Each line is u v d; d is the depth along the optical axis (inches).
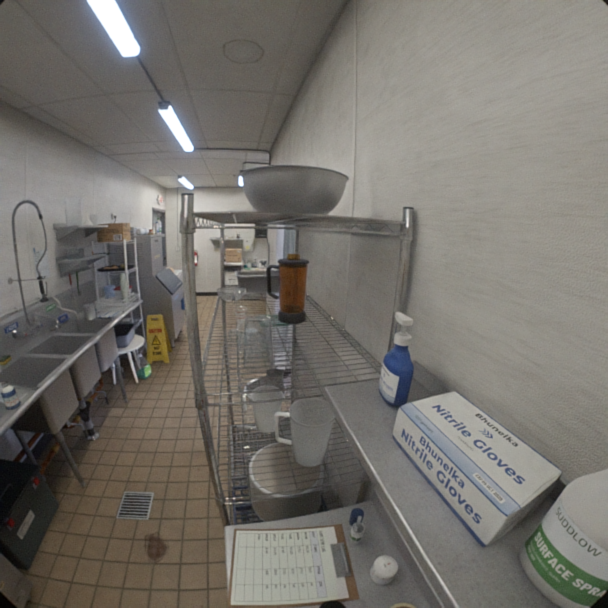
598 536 4.04
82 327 83.45
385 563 18.82
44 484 41.73
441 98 17.05
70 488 50.41
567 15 6.36
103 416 81.93
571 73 7.53
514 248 13.12
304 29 37.54
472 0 11.29
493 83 12.25
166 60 44.18
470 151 15.43
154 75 49.38
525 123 10.96
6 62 27.53
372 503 28.25
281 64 49.78
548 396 10.79
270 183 22.70
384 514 25.30
